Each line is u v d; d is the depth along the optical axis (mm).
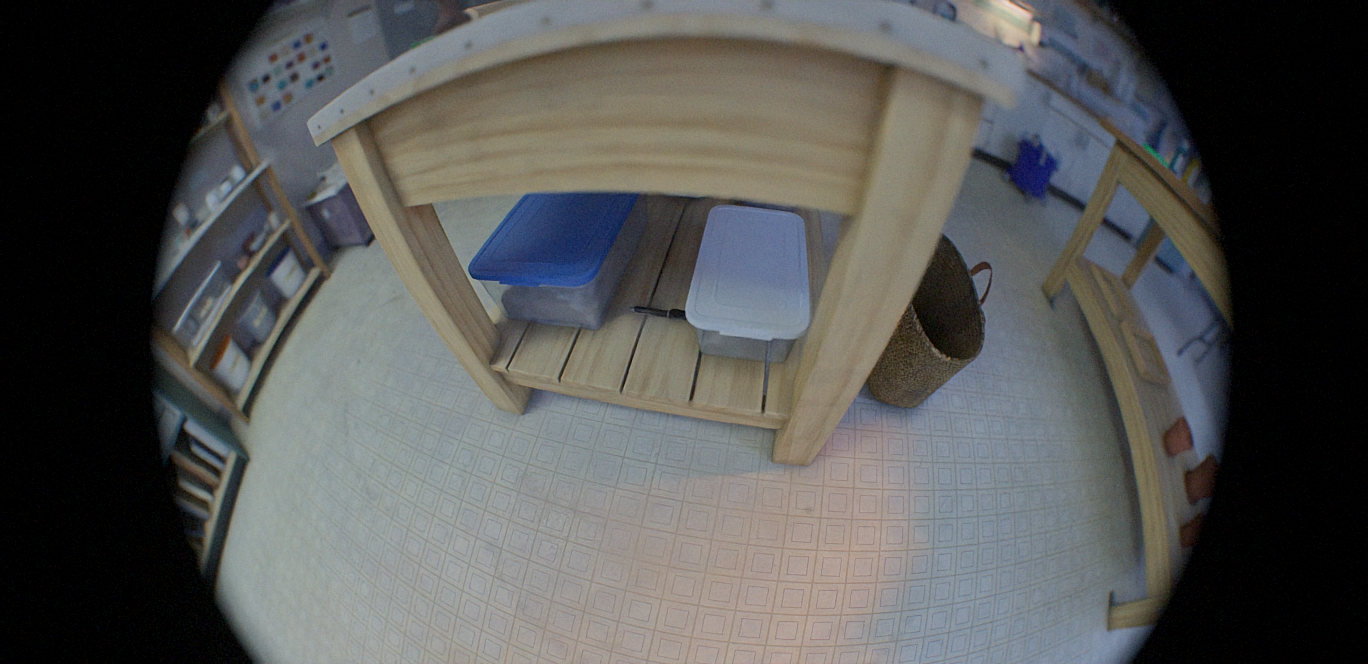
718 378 693
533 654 536
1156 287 1241
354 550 606
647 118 298
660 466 809
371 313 1140
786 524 720
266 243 867
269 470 682
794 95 257
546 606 611
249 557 437
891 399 831
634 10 182
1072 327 1000
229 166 556
